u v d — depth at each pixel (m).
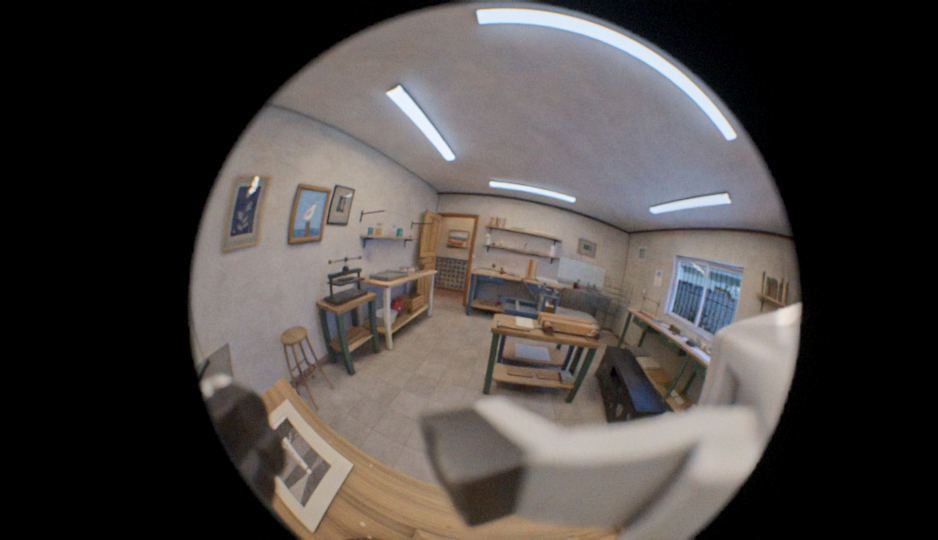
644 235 2.807
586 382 2.034
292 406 0.182
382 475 0.187
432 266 4.050
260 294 0.421
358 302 1.463
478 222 3.814
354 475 0.147
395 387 1.490
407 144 1.334
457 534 0.098
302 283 0.966
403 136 1.128
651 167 0.833
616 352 1.887
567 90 0.407
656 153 0.595
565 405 1.625
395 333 2.498
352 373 1.398
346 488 0.102
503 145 1.470
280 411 0.131
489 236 3.748
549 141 1.205
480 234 3.886
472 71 0.325
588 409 1.544
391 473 0.203
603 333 3.906
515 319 1.741
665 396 1.233
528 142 1.320
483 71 0.330
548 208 3.573
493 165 2.084
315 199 0.794
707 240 0.992
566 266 3.882
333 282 1.260
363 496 0.109
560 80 0.324
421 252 3.294
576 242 3.714
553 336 1.478
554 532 0.099
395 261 2.782
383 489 0.152
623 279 3.781
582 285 3.961
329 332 1.356
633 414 0.905
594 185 1.919
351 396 1.134
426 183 2.920
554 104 0.611
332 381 1.167
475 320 3.582
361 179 1.326
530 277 3.509
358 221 1.612
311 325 1.146
